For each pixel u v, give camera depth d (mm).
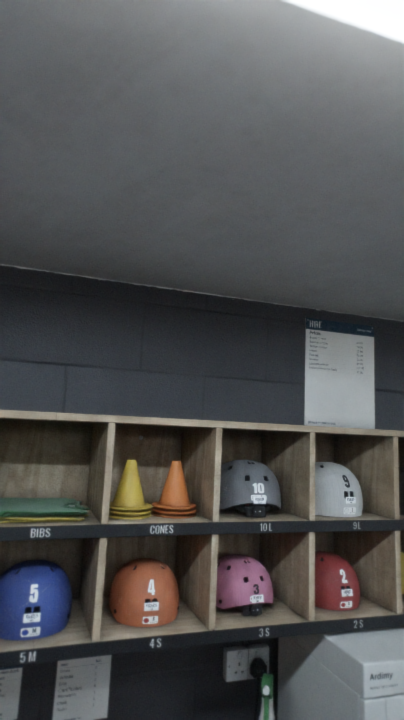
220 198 1019
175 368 1648
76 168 928
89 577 1289
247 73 666
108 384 1568
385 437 1546
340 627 1370
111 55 646
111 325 1595
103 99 732
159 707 1500
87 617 1255
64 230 1224
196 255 1354
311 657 1421
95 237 1259
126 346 1602
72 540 1465
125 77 684
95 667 1452
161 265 1449
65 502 1377
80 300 1572
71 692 1424
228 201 1030
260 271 1463
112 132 811
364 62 640
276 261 1373
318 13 571
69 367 1535
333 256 1318
